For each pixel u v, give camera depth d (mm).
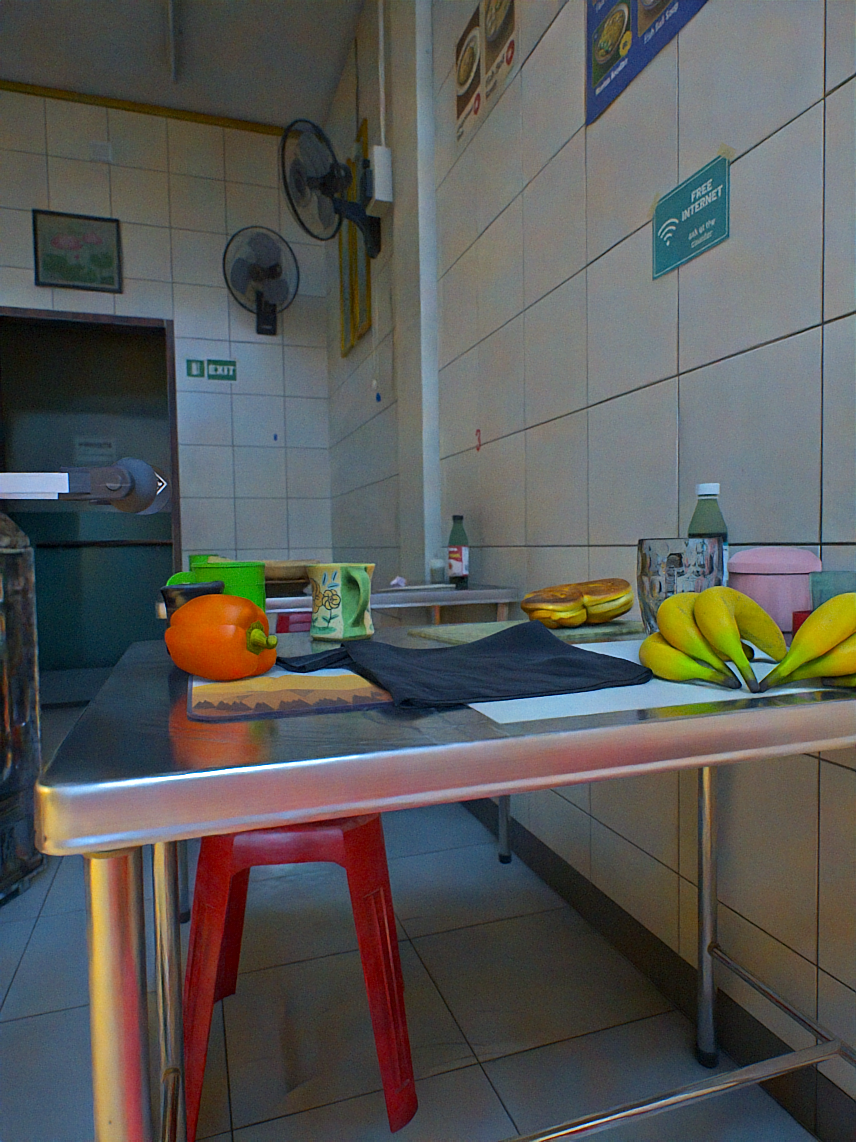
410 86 2452
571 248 1595
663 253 1290
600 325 1494
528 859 1901
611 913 1525
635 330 1380
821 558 993
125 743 434
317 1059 1204
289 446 4264
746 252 1104
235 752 411
